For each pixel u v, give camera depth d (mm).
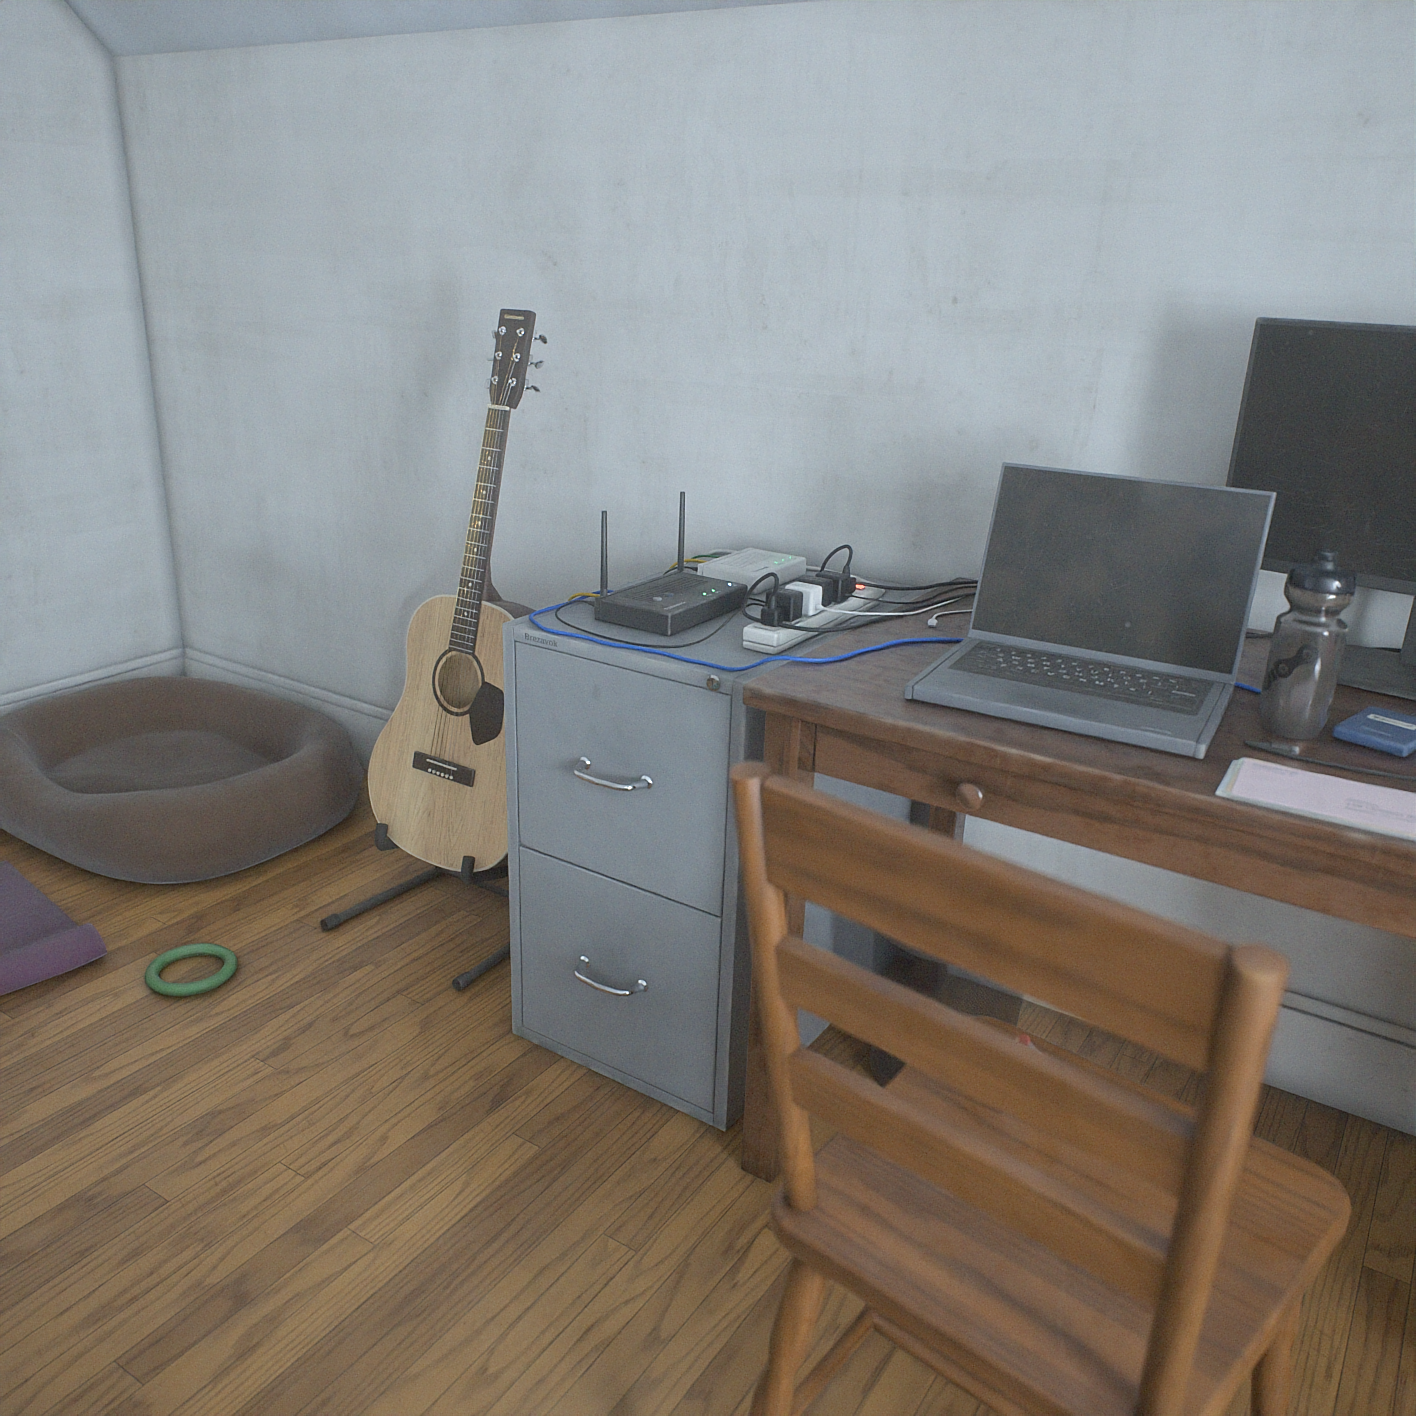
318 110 2542
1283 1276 1019
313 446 2833
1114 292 1794
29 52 2693
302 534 2940
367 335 2642
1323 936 1883
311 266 2678
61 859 2545
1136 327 1790
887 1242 1039
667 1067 1858
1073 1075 798
